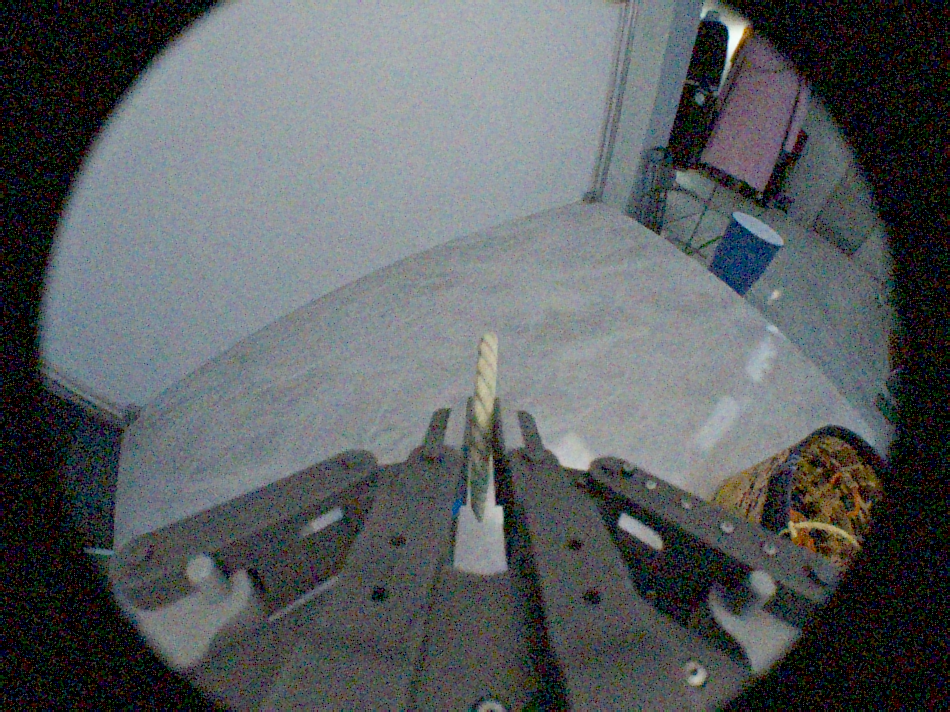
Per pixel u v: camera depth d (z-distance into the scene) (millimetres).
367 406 501
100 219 240
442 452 64
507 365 542
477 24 370
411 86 429
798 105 723
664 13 778
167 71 183
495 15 364
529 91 547
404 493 51
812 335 1521
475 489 107
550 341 571
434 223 728
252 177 395
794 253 2337
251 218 448
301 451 449
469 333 590
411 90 436
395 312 636
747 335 560
